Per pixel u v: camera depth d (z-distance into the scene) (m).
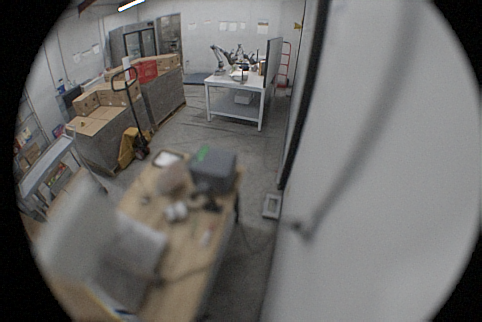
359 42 0.342
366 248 0.217
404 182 0.169
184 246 0.718
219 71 2.600
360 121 0.342
